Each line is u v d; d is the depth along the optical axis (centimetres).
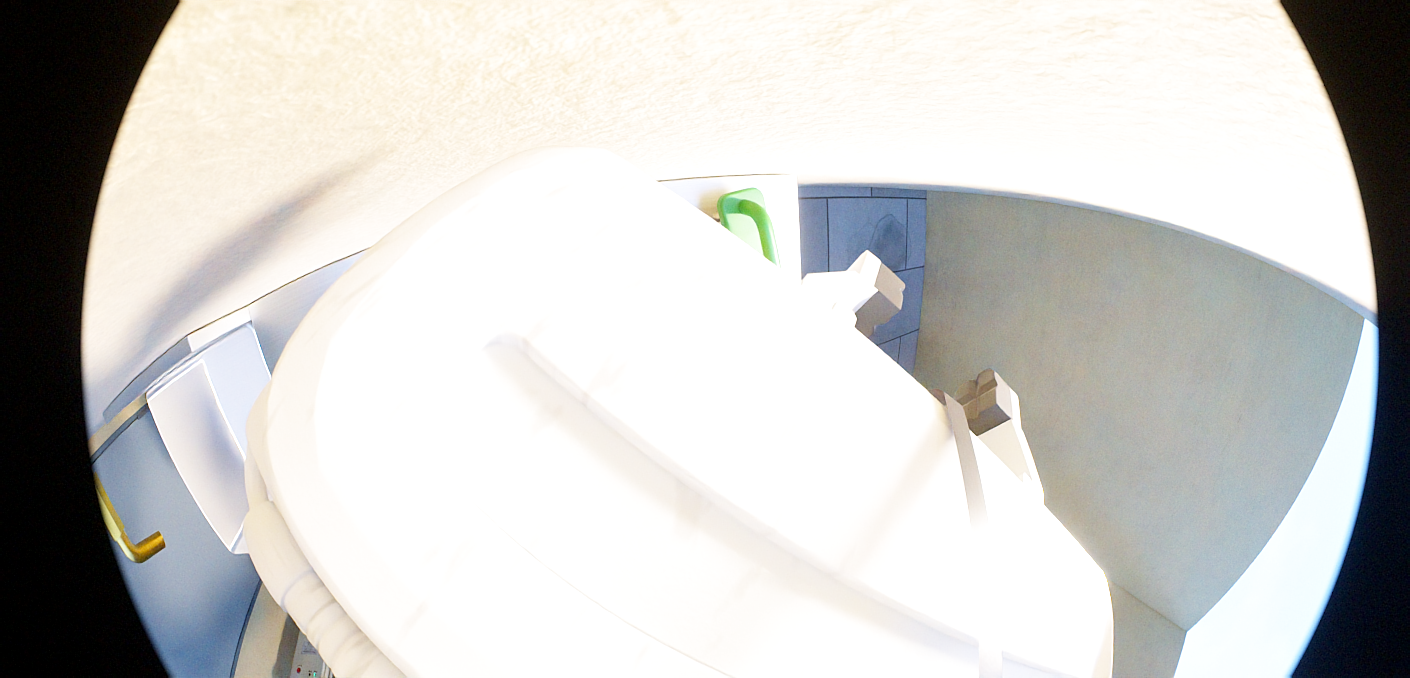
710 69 6.3
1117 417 104.2
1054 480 138.7
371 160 5.5
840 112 10.6
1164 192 11.1
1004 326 157.5
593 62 5.0
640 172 5.8
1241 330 41.6
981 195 149.1
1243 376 41.4
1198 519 56.6
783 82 7.5
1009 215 138.6
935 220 179.8
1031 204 126.0
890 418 5.1
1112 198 26.9
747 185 44.1
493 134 7.7
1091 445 117.9
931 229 184.2
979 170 27.7
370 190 7.8
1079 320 118.1
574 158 5.3
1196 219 16.5
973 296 171.1
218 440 19.2
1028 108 6.6
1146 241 79.0
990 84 5.7
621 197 5.2
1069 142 8.9
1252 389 36.6
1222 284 48.3
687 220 5.5
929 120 10.6
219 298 7.0
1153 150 5.5
